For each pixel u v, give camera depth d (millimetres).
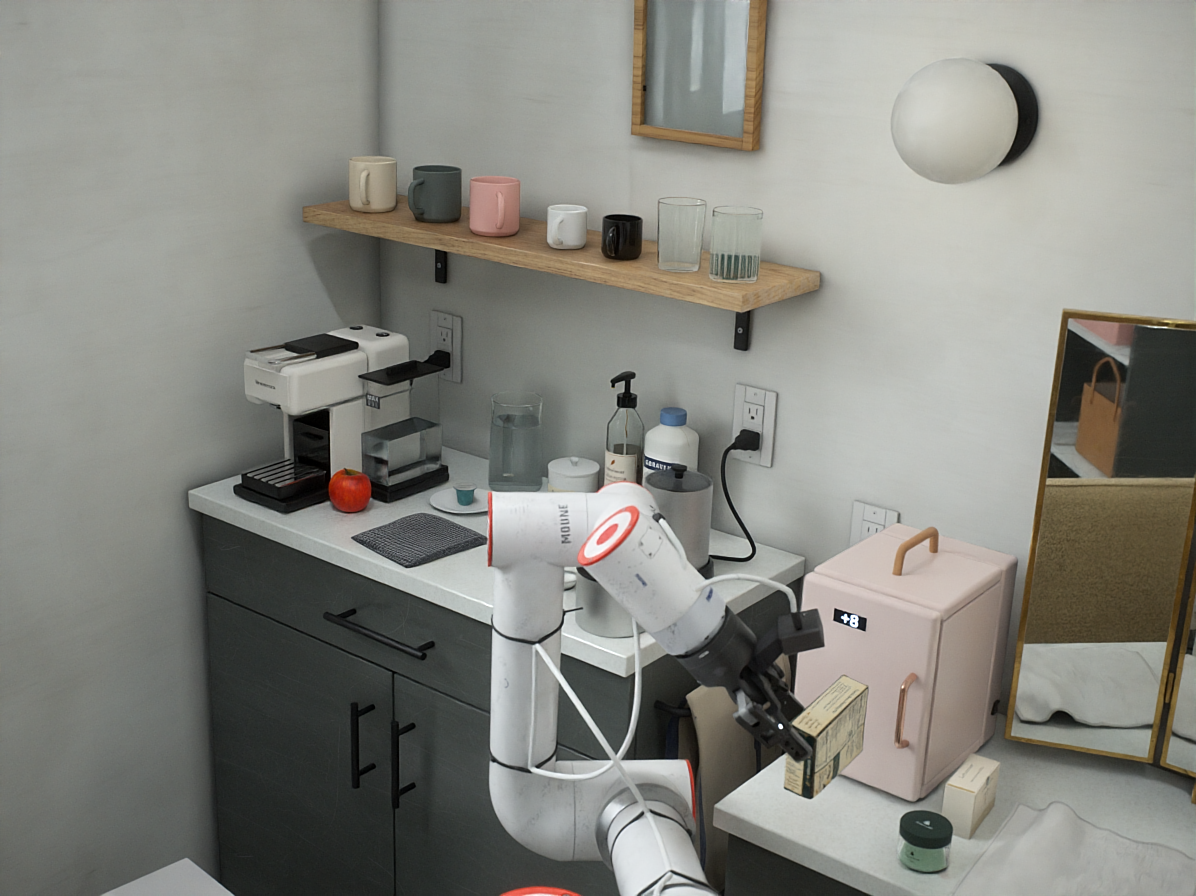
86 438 2285
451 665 2177
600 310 2403
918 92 1815
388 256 2667
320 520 2338
